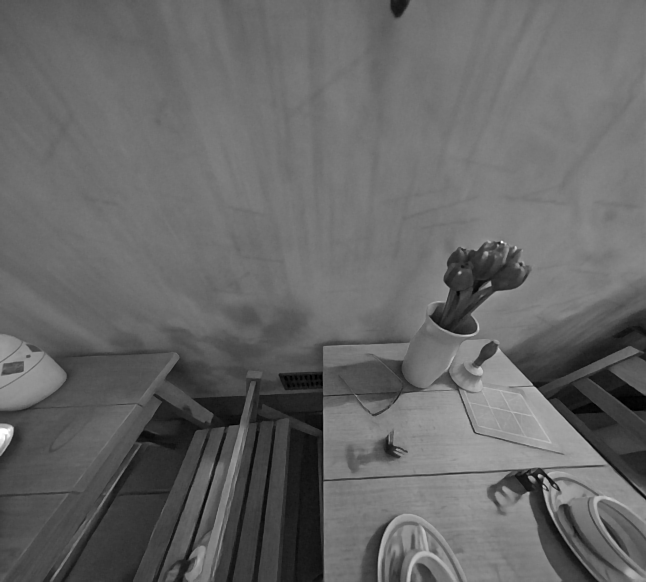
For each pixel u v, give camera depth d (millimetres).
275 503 486
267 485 829
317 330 565
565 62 229
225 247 375
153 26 202
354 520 298
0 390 395
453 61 225
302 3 196
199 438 605
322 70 226
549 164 300
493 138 276
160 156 275
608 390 656
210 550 253
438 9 201
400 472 342
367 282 448
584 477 331
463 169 300
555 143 282
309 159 284
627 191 332
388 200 327
